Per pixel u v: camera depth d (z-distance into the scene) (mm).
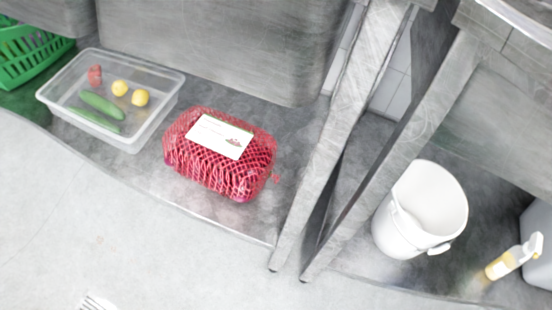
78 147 806
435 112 359
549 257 730
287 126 1046
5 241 721
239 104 1064
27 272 684
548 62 227
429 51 499
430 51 492
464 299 755
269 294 878
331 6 377
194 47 475
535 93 286
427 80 352
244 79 496
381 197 506
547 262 731
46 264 712
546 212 816
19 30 827
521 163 430
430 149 1133
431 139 471
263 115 1055
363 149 1054
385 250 805
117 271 793
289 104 510
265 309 845
